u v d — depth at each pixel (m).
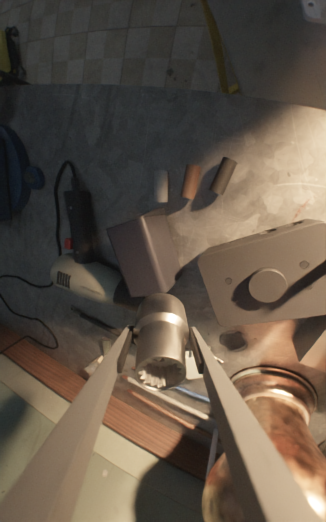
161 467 0.418
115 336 0.417
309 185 0.201
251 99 0.192
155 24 0.843
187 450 0.440
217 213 0.248
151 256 0.218
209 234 0.262
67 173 0.310
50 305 0.471
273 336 0.281
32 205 0.368
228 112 0.203
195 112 0.215
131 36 0.898
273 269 0.188
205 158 0.229
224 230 0.253
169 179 0.254
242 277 0.207
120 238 0.224
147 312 0.091
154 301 0.099
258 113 0.194
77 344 0.490
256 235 0.215
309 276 0.182
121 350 0.075
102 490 0.344
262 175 0.214
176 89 0.212
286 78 0.272
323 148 0.185
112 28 0.910
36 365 0.542
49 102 0.275
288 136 0.192
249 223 0.238
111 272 0.309
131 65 0.954
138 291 0.243
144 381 0.075
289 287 0.193
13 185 0.338
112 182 0.286
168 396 0.429
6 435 0.380
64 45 1.026
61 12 0.952
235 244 0.210
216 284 0.221
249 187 0.224
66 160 0.302
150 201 0.275
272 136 0.197
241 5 0.252
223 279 0.216
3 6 1.032
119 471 0.381
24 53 1.130
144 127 0.241
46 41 1.051
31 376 0.535
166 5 0.793
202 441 0.451
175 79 0.912
